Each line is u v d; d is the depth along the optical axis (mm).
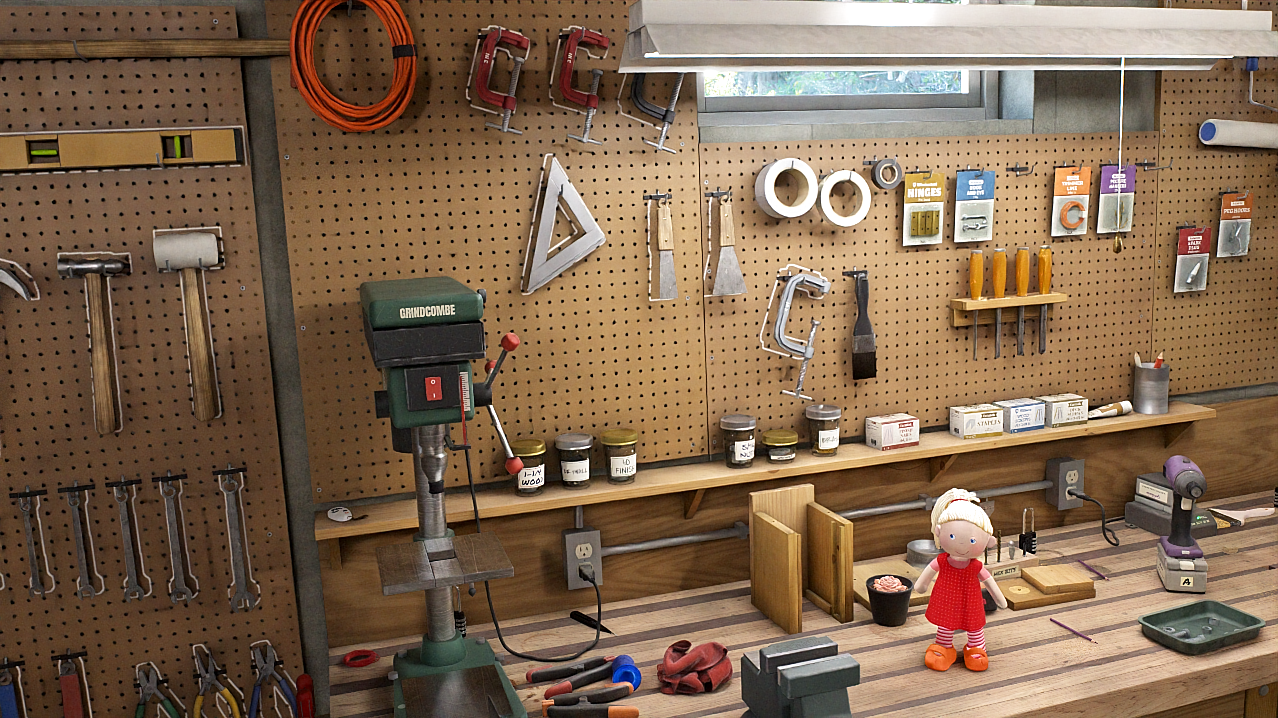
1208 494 2547
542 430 1995
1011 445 2215
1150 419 2322
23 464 1725
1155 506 2357
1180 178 2372
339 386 1890
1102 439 2418
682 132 1991
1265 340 2526
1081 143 2275
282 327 1844
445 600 1766
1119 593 2024
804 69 1723
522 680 1777
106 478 1792
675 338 2050
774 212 2008
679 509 2111
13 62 1634
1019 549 2195
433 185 1864
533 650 1892
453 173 1872
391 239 1856
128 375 1755
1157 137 2335
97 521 1797
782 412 2147
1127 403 2354
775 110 2222
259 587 1875
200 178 1744
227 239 1772
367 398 1909
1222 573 2096
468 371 1542
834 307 2147
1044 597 1978
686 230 2024
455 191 1877
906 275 2217
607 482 2011
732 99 2188
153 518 1802
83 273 1676
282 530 1873
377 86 1809
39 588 1726
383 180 1836
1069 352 2348
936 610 1749
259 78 1772
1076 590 1995
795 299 2117
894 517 2273
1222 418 2524
